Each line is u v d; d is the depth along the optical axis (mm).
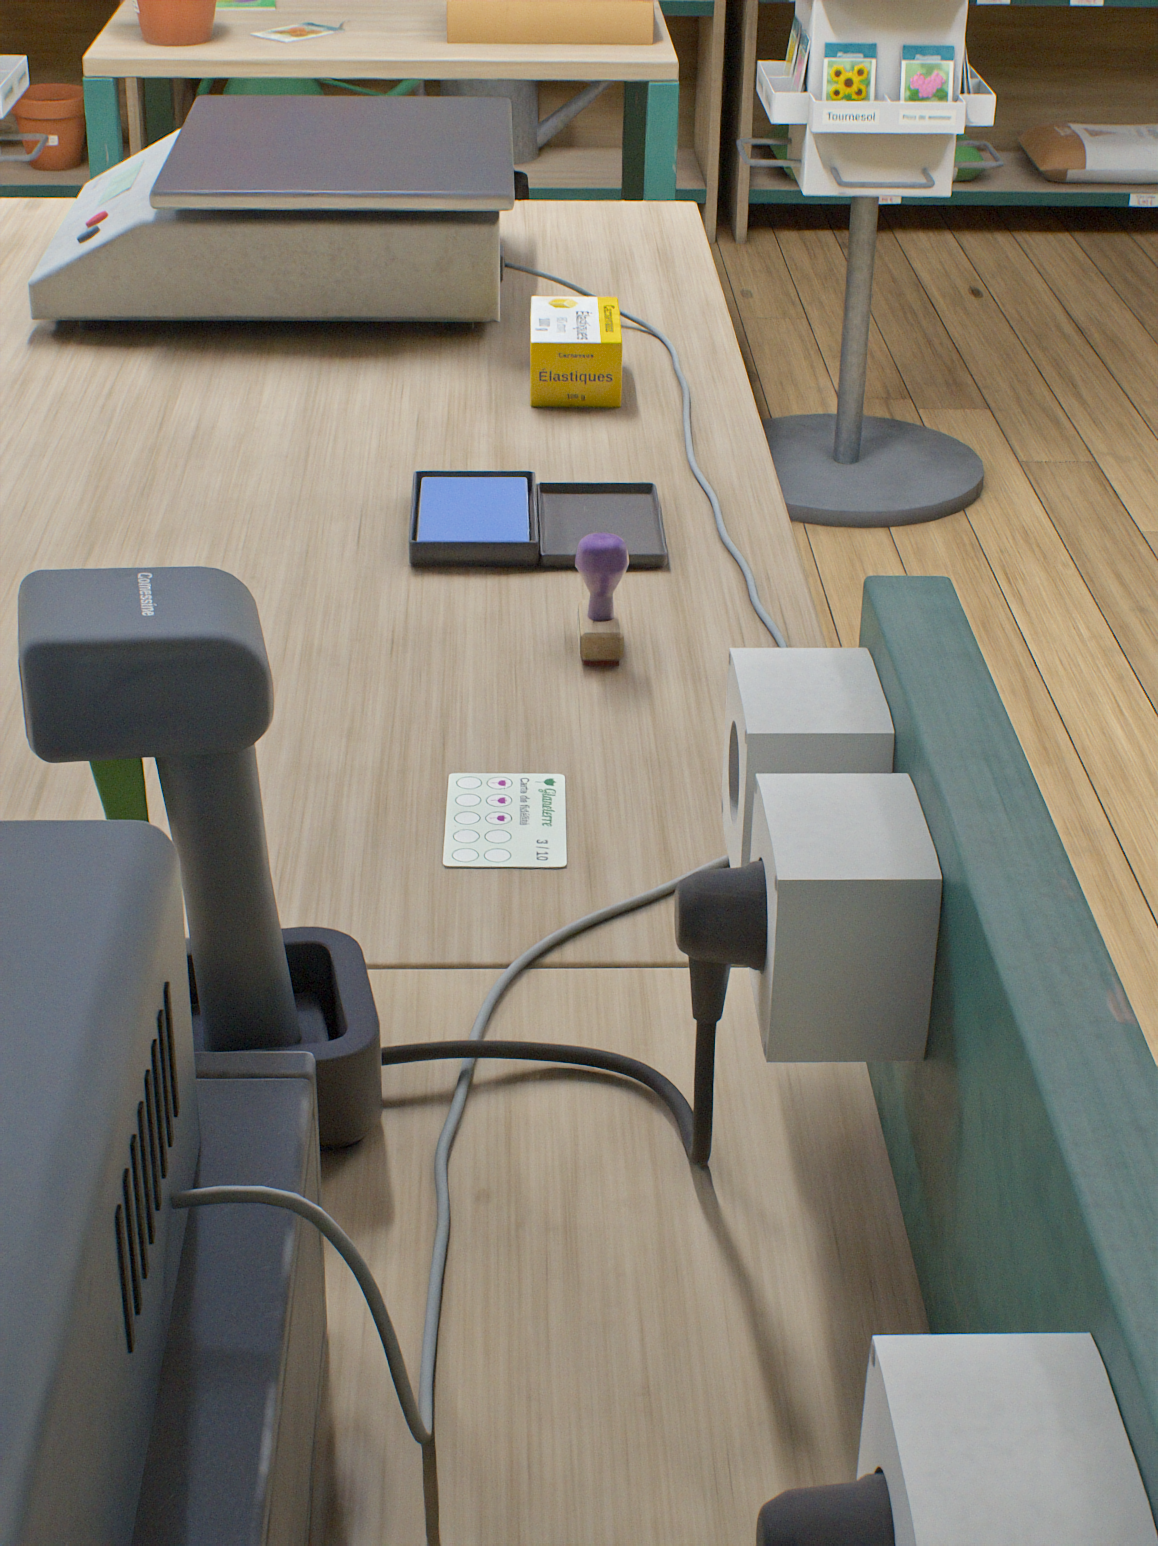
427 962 966
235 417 1530
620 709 1169
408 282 1655
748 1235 816
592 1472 717
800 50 3624
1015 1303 644
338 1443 726
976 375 4469
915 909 750
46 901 593
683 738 1143
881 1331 774
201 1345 604
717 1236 815
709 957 784
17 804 1075
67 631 754
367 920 993
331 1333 769
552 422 1530
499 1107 879
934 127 3550
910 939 754
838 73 3553
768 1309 783
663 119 3381
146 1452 570
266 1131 683
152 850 620
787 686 861
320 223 1635
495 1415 737
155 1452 570
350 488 1423
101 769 797
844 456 3955
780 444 4038
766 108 3657
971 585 3599
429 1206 827
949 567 3659
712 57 5046
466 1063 896
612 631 1204
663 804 1085
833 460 3975
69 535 1353
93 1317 495
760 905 774
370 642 1233
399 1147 857
